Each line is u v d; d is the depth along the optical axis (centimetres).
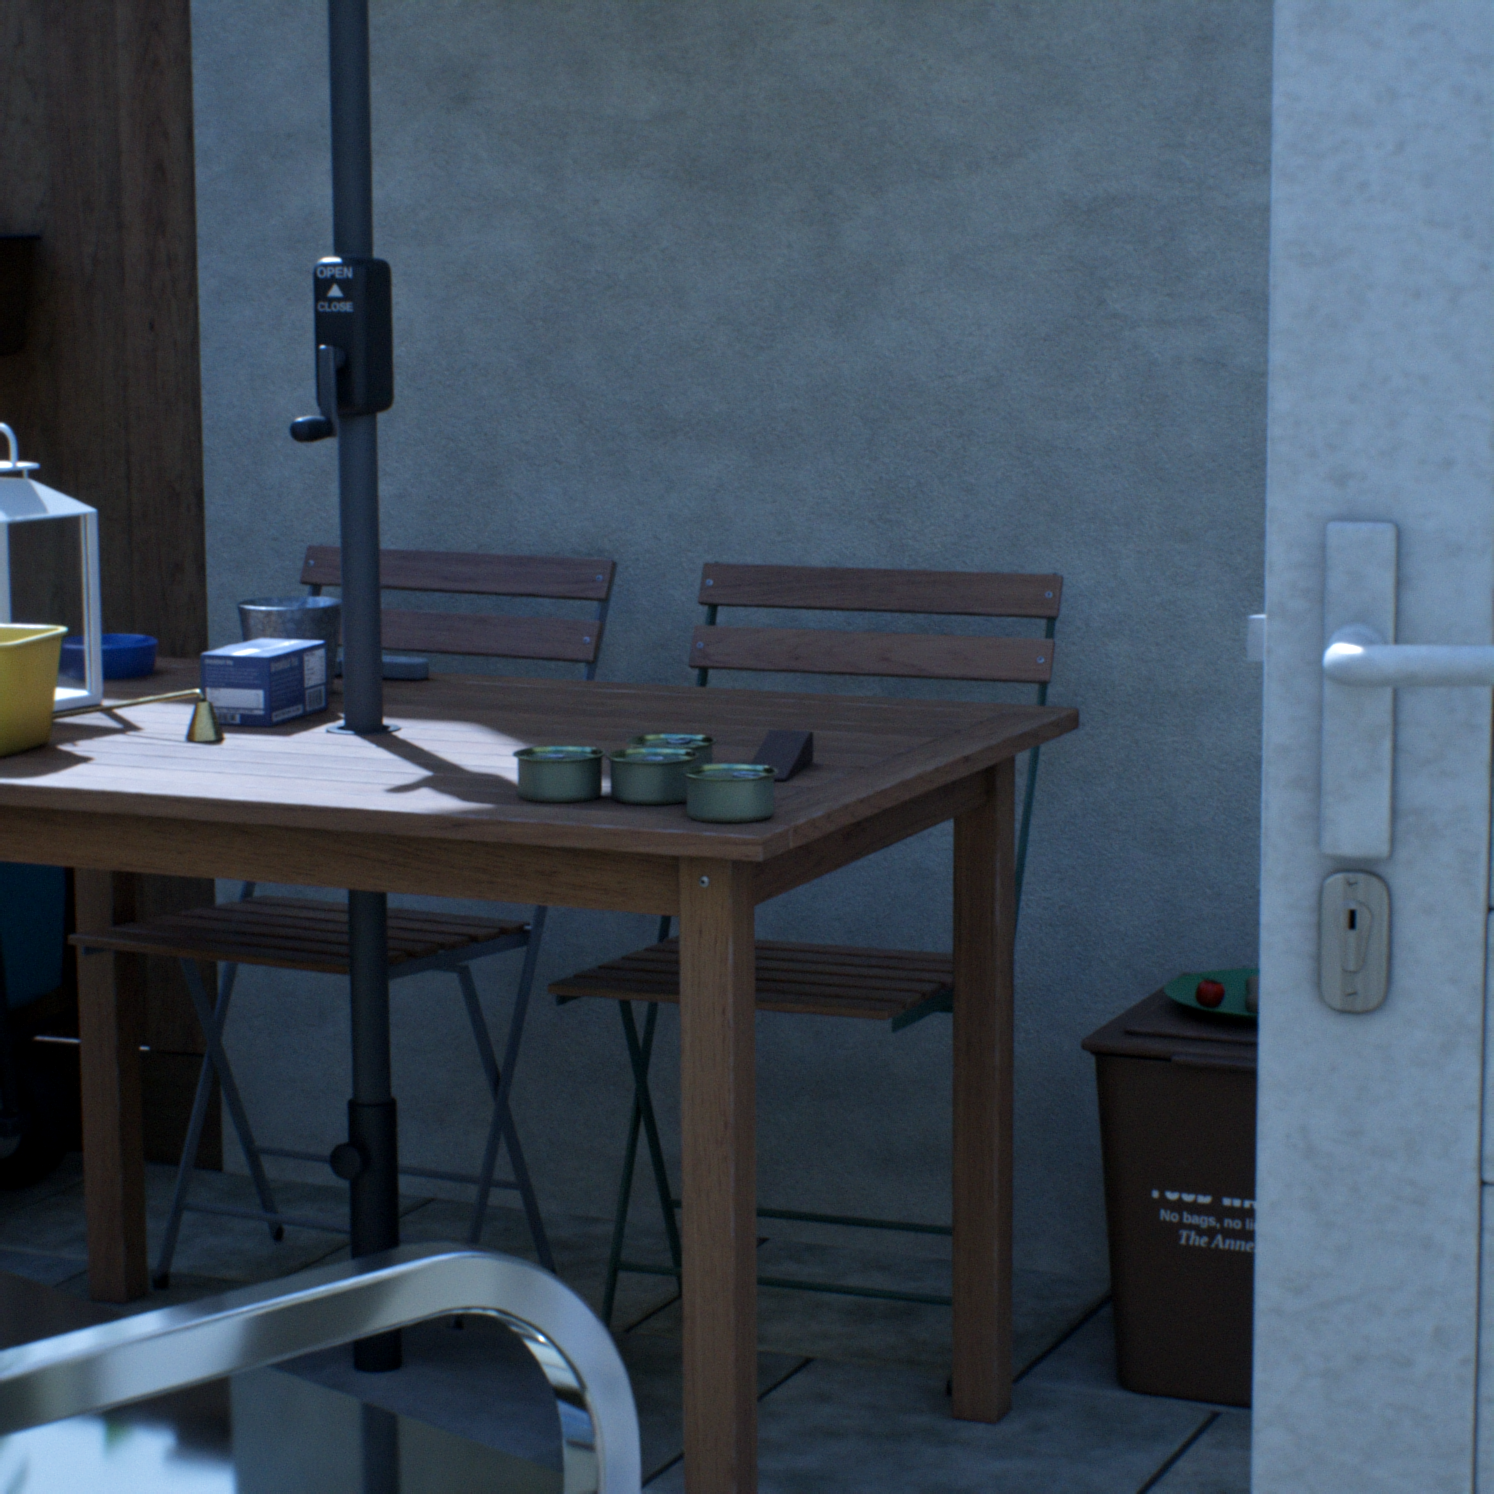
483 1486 158.5
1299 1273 174.9
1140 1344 384.7
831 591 413.6
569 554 442.0
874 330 422.1
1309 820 171.6
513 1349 381.8
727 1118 311.1
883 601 411.1
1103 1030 383.4
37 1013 483.6
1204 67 402.3
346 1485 158.7
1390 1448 174.8
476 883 319.1
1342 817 170.2
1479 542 167.3
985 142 413.6
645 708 374.1
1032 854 423.4
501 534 445.3
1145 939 419.3
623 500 438.1
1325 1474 176.0
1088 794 419.6
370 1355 367.9
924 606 409.3
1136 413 410.9
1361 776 169.6
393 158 444.1
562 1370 153.6
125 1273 418.7
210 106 453.3
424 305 445.2
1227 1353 380.9
